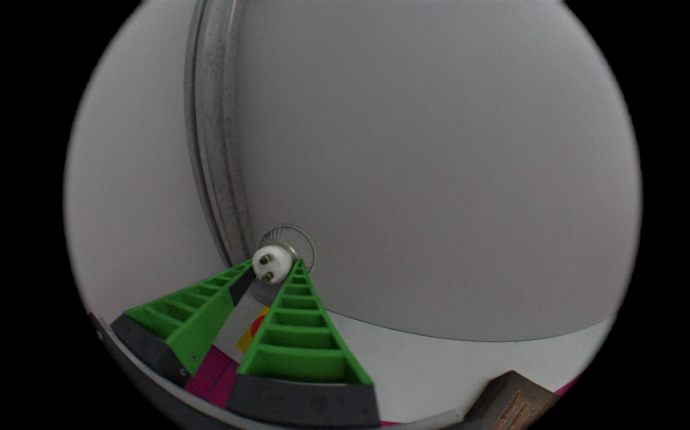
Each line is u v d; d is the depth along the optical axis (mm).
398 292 200
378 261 187
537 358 142
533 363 138
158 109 102
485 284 161
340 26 103
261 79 138
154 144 110
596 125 59
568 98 67
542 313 152
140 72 66
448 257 160
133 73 59
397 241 169
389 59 107
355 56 112
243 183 198
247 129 165
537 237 122
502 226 131
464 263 158
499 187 120
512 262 141
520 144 101
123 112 67
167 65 90
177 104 121
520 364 148
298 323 65
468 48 86
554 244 117
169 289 140
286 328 54
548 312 148
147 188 112
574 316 132
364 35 103
